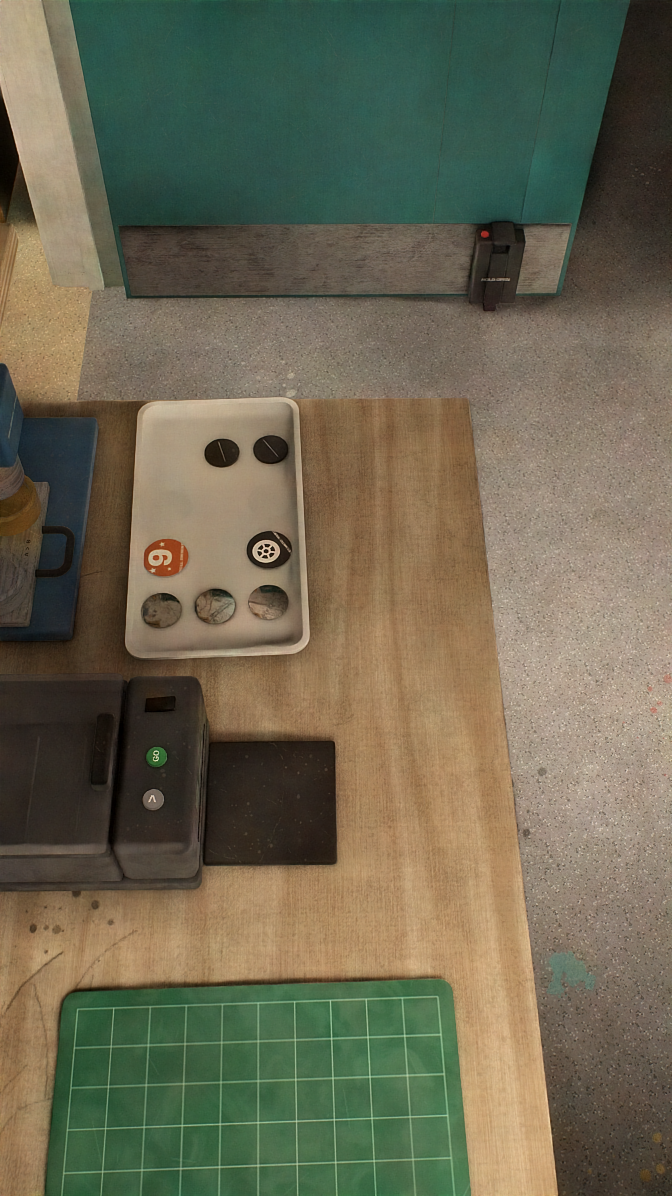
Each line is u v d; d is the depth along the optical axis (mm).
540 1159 798
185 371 2349
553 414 2294
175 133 2106
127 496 1117
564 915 1735
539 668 1971
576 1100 1591
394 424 1172
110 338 2399
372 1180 787
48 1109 813
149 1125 805
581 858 1784
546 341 2406
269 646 1019
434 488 1126
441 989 859
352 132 2111
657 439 2260
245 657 1018
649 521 2148
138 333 2408
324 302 2465
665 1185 1534
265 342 2397
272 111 2071
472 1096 820
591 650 1992
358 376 2346
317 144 2132
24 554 1041
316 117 2083
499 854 920
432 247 2344
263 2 1897
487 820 936
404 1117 810
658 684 1956
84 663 1013
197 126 2094
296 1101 815
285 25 1932
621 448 2246
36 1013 849
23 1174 790
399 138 2124
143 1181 786
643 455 2237
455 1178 789
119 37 1944
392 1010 850
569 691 1947
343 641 1029
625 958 1700
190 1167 791
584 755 1881
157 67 1993
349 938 882
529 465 2220
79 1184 784
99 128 2094
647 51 2997
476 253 2307
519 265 2333
